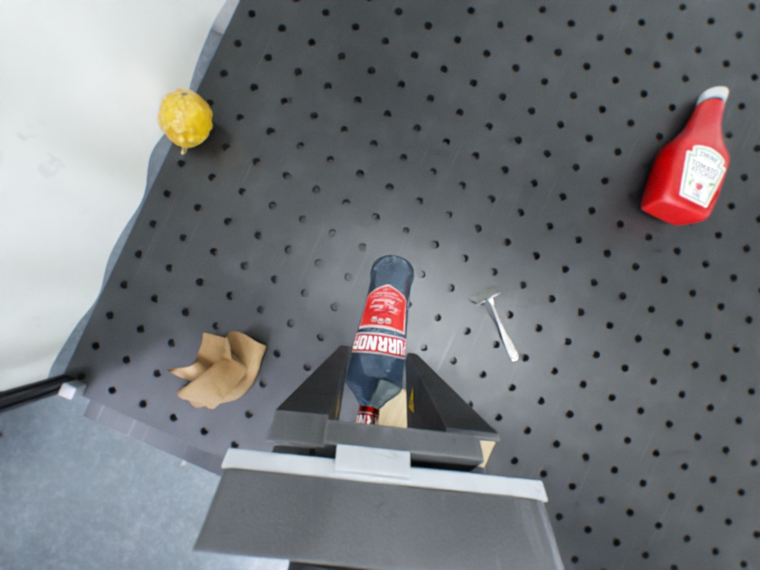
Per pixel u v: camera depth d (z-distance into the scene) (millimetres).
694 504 425
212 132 412
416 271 418
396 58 418
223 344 405
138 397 408
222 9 1124
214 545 68
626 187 425
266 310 413
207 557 1255
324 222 415
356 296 415
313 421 91
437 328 418
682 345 426
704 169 379
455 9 420
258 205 413
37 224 309
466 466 90
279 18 414
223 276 411
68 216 333
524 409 420
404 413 406
